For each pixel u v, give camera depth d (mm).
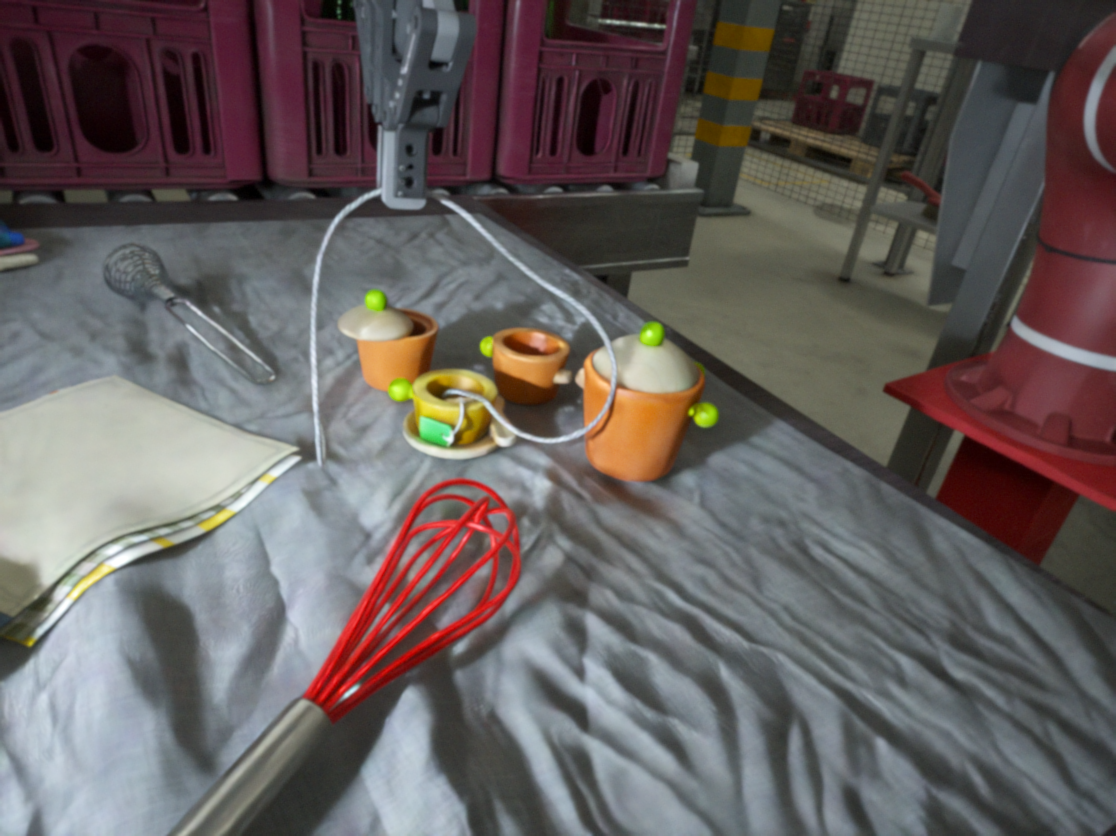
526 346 567
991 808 312
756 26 3346
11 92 774
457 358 602
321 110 924
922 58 2626
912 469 1340
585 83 1075
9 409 469
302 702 281
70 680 302
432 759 286
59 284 634
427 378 487
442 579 386
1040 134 1080
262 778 259
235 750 292
